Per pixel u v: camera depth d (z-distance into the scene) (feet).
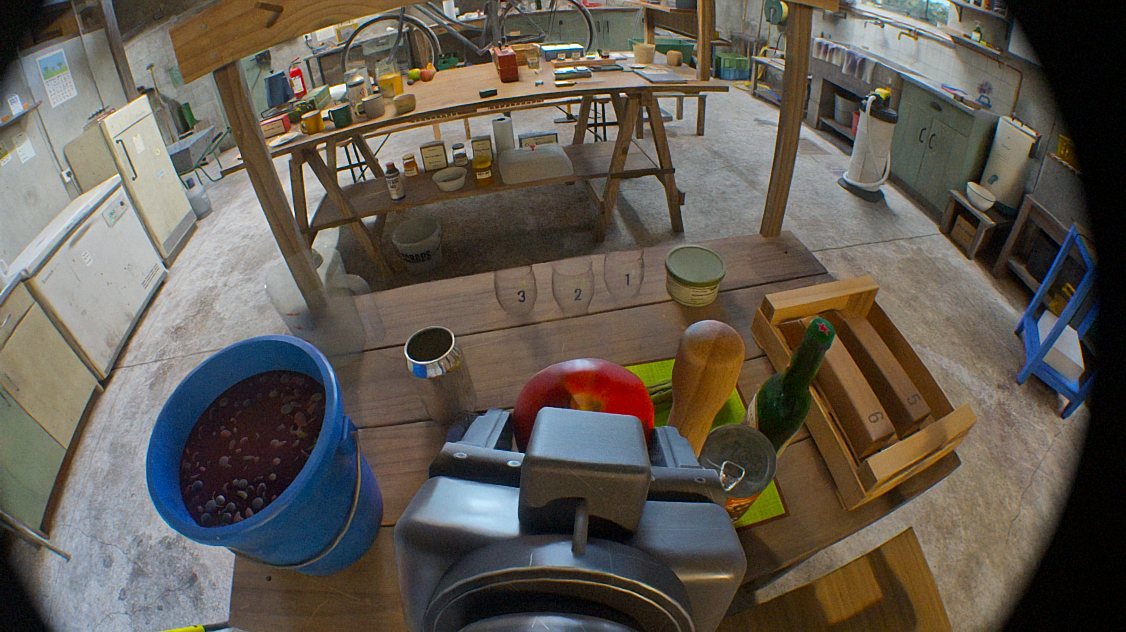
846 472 1.233
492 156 7.281
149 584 3.073
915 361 1.500
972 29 4.640
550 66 6.121
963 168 5.544
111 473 4.178
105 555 3.220
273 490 1.048
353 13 1.365
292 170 5.260
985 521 2.537
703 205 7.396
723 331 0.638
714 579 0.301
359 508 1.258
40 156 4.818
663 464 0.539
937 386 1.351
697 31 4.760
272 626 1.124
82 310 5.004
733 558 0.307
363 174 9.008
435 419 1.731
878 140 6.527
